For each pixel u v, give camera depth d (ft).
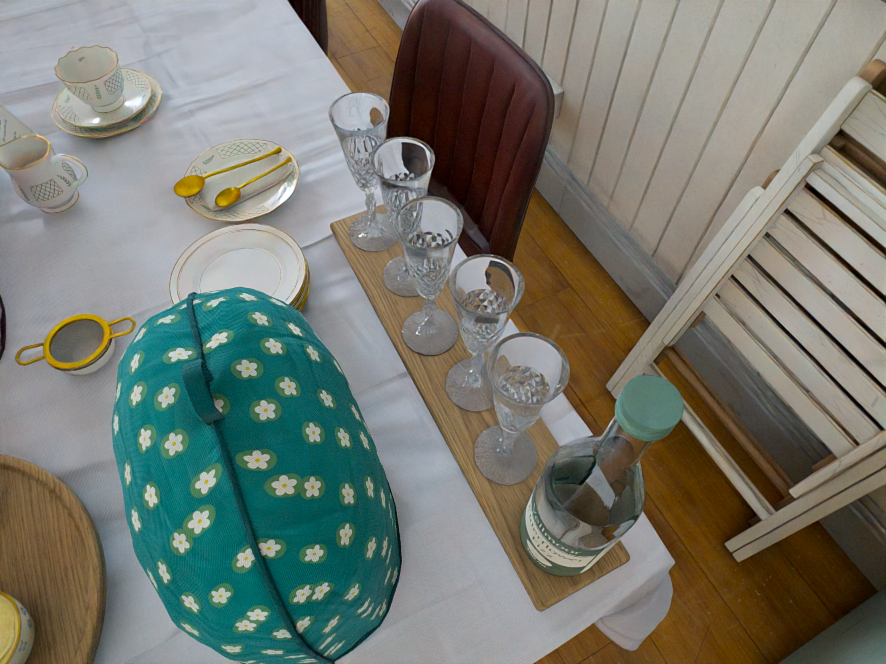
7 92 3.164
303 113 3.078
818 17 3.042
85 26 3.477
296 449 1.396
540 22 5.123
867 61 2.926
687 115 4.073
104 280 2.516
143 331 1.602
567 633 1.823
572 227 5.873
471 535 1.970
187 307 1.588
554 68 5.205
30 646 1.619
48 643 1.685
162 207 2.735
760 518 4.100
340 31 7.681
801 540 4.360
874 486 3.218
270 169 2.754
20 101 3.125
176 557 1.312
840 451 3.365
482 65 3.353
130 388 1.488
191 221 2.691
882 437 3.053
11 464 1.939
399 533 1.957
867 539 4.063
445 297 2.419
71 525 1.857
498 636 1.811
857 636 3.215
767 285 3.465
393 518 1.944
